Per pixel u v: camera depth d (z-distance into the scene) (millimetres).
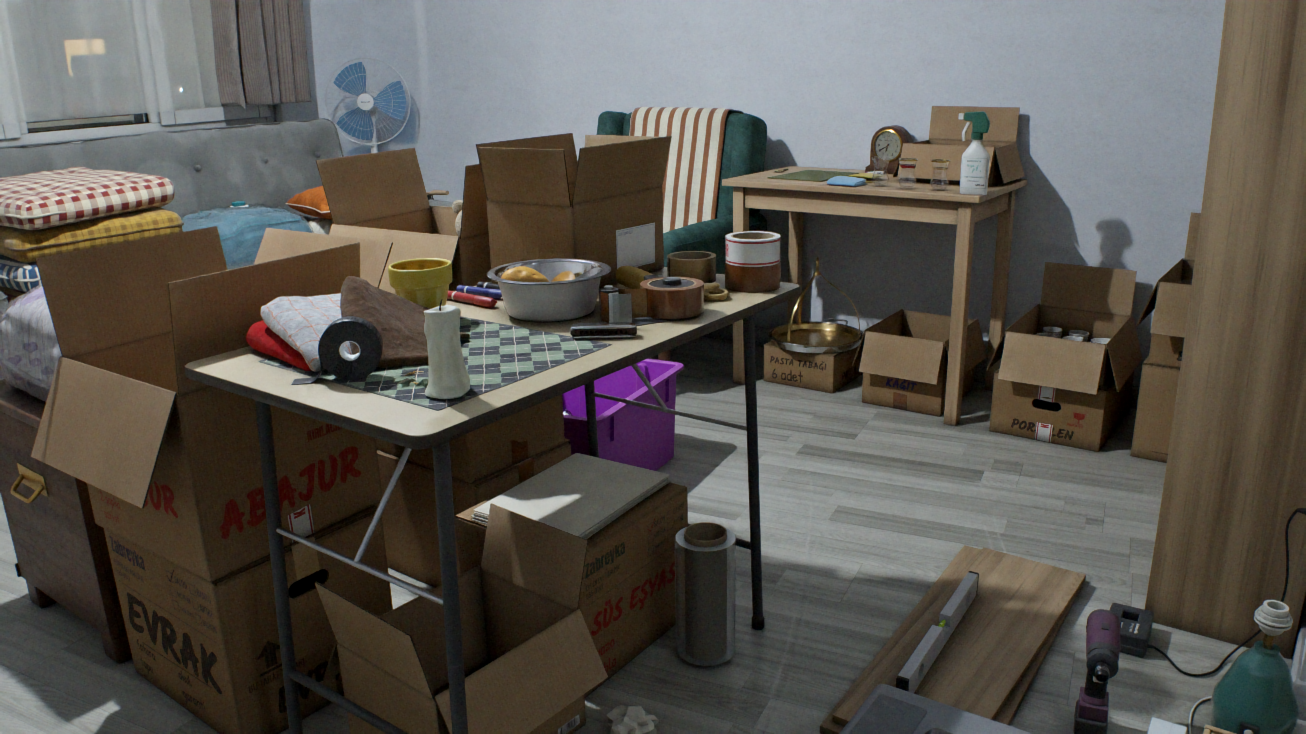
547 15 4318
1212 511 1896
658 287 1623
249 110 4633
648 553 1944
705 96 3951
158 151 3728
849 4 3500
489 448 2092
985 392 3453
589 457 2139
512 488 1992
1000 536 2419
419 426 1171
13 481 2047
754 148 3583
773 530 2485
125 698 1854
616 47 4145
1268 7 1617
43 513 1984
